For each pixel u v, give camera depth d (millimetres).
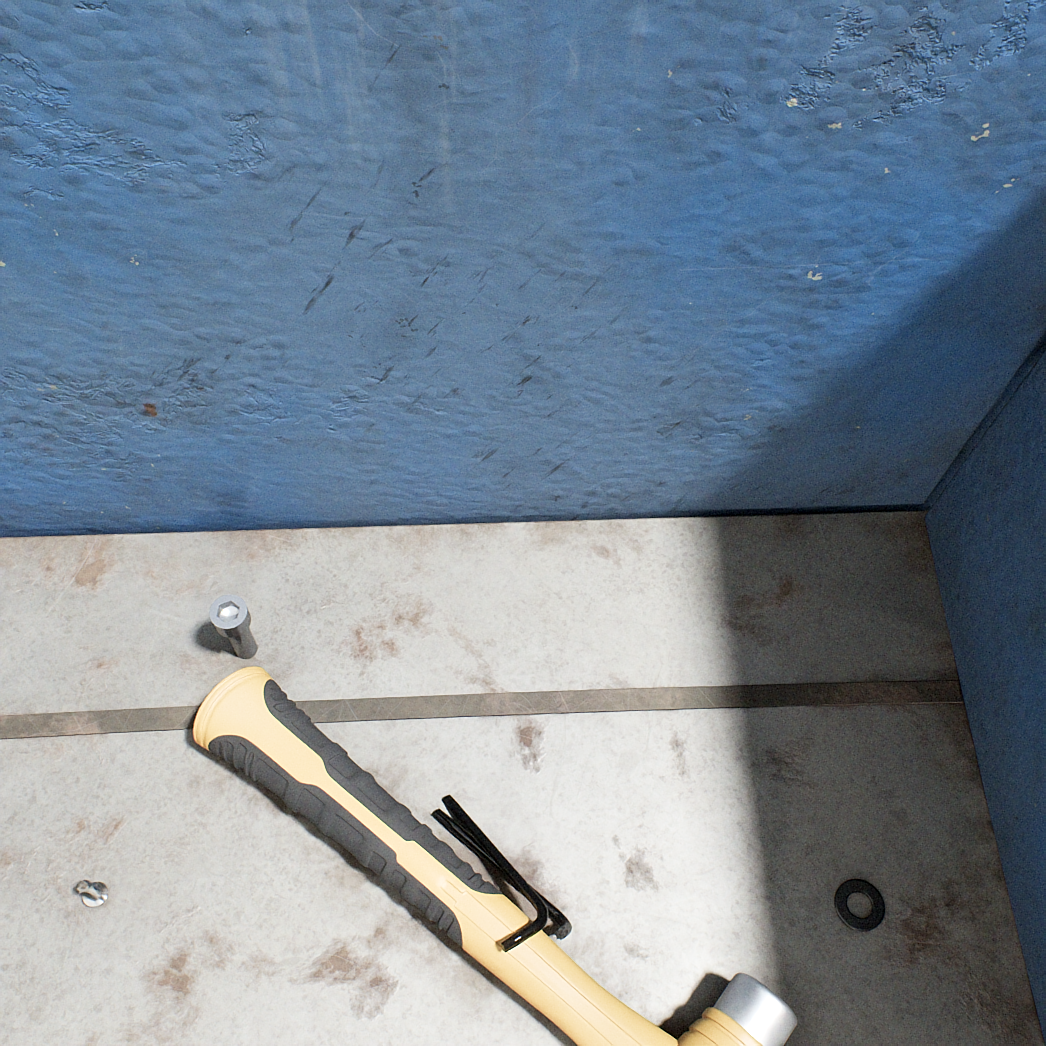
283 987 599
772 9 401
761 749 654
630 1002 600
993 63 427
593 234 492
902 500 715
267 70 413
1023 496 588
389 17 396
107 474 647
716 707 661
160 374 567
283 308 526
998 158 468
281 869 622
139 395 582
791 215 488
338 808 603
